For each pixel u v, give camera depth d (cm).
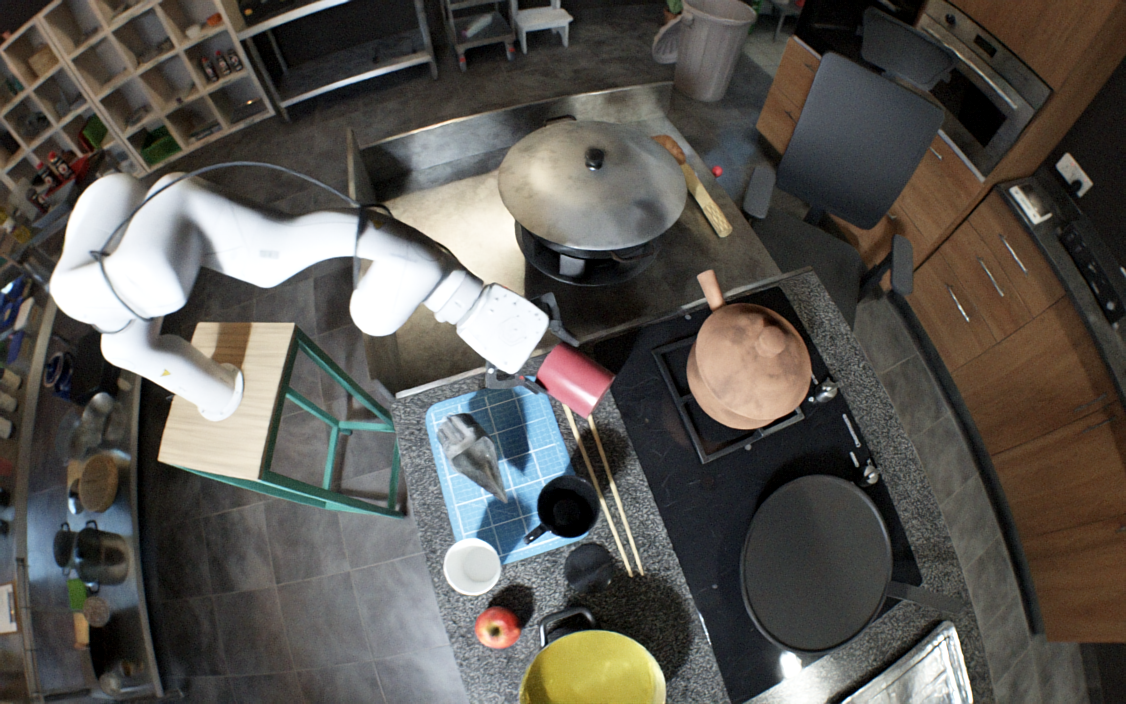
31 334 98.2
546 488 61.0
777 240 148.4
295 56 265.0
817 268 142.6
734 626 58.6
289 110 272.1
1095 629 70.0
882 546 58.0
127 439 141.8
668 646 58.5
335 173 234.8
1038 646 102.2
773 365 60.9
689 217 109.4
